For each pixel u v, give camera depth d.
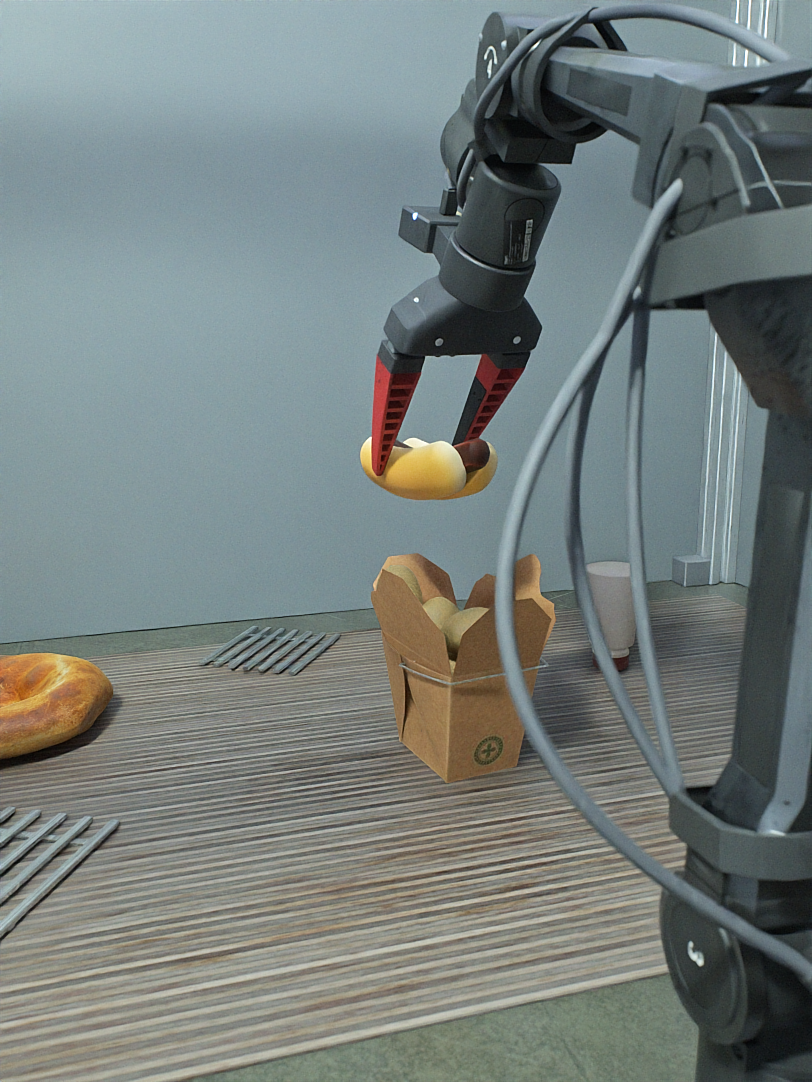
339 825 0.700
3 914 0.601
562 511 1.284
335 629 1.155
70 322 1.064
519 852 0.662
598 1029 0.499
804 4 1.127
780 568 0.326
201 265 1.089
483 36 0.560
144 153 1.048
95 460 1.104
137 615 1.156
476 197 0.600
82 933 0.580
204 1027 0.502
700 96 0.326
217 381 1.122
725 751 0.813
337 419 1.172
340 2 1.070
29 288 1.046
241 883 0.629
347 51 1.083
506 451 1.243
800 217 0.293
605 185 1.202
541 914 0.593
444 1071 0.473
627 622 0.976
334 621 1.187
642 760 0.798
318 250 1.122
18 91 1.003
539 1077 0.468
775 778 0.337
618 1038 0.493
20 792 0.757
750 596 0.344
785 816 0.335
